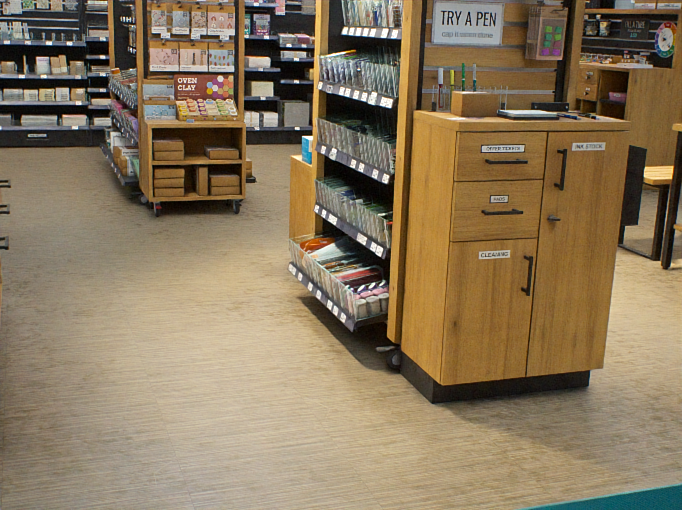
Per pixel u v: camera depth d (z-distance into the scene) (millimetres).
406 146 3015
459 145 2685
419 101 3019
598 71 7148
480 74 3076
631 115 6849
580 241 2909
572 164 2827
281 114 8915
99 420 2758
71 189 6289
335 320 3750
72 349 3326
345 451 2616
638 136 6917
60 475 2424
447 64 3028
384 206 3571
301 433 2719
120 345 3383
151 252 4711
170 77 5694
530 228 2836
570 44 3130
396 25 3332
